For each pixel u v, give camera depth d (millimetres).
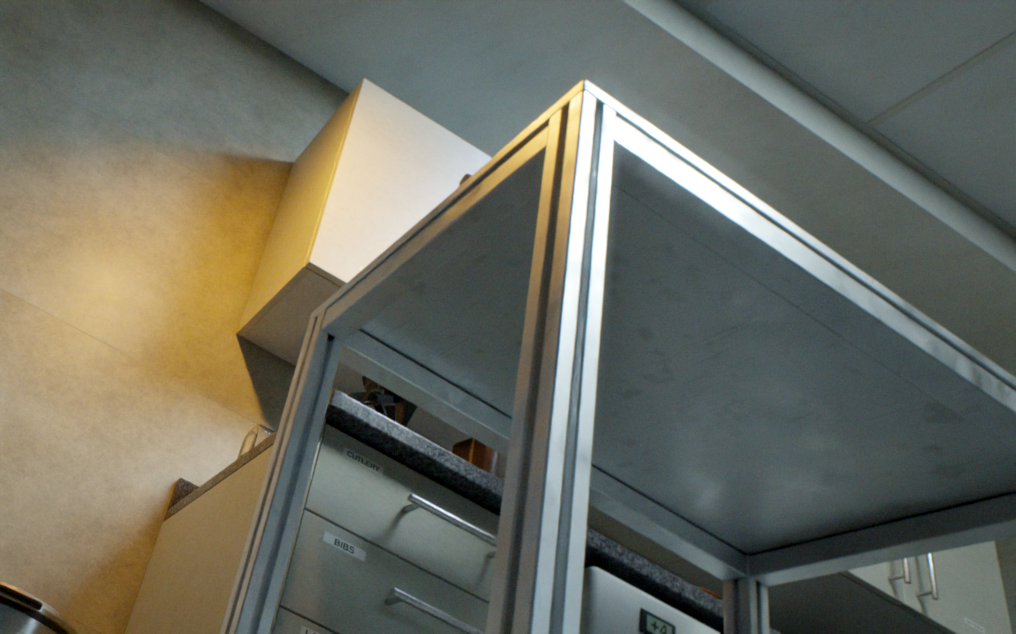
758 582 1287
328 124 2173
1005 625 2185
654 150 804
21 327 1838
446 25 2281
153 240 2060
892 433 1012
